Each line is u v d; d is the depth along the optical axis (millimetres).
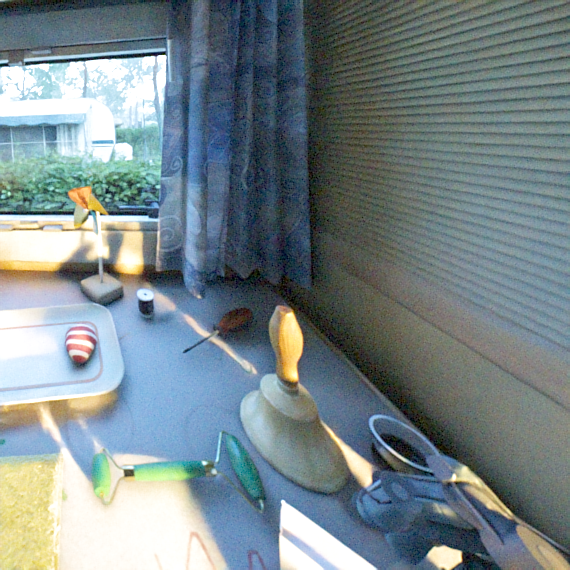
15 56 534
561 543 197
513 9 208
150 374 323
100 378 317
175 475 222
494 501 138
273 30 394
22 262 572
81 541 195
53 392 302
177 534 197
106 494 216
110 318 402
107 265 548
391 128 302
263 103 421
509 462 222
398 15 290
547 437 201
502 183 218
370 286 338
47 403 294
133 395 299
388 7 299
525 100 205
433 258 270
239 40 426
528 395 209
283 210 450
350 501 210
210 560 184
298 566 157
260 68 423
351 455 239
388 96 304
